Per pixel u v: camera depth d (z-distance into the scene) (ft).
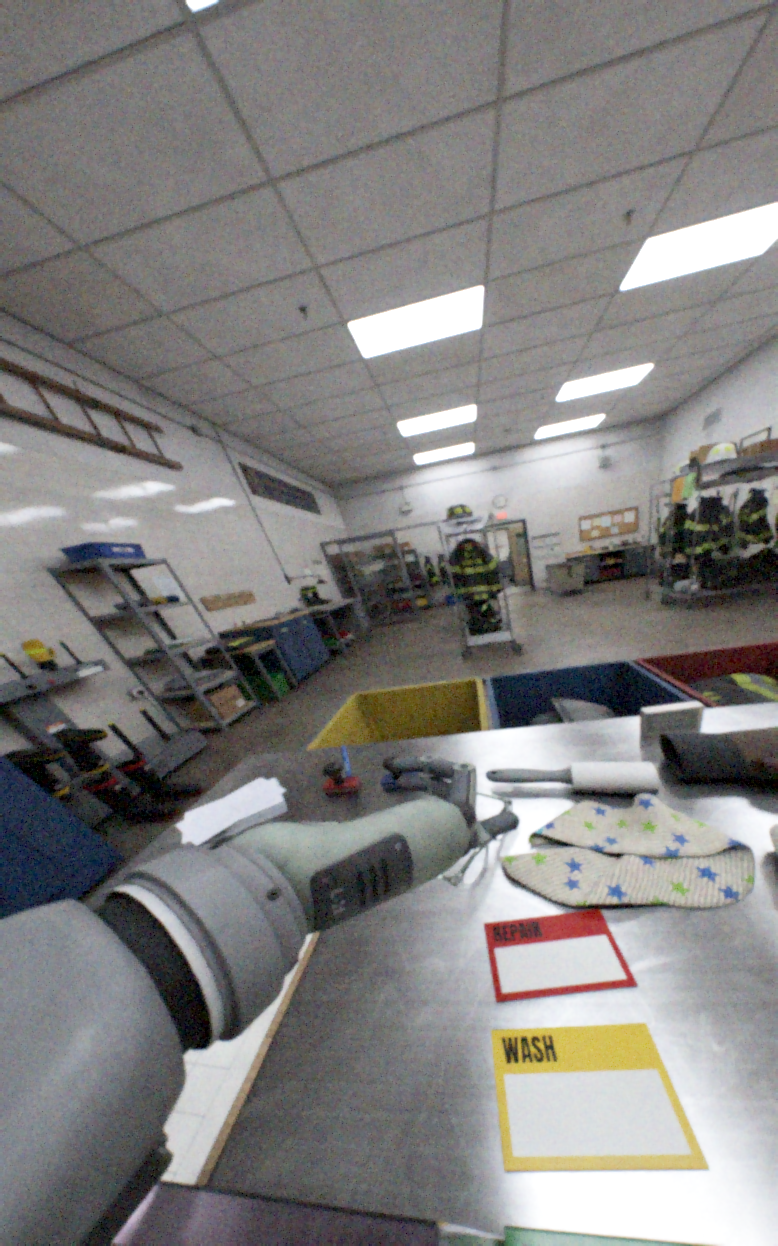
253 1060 0.850
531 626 16.083
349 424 16.291
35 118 4.894
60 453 8.218
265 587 15.194
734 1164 0.612
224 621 12.306
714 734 1.565
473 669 11.322
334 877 0.407
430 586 29.799
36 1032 0.217
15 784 4.188
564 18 4.806
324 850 0.420
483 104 5.576
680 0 4.823
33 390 7.945
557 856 1.228
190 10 4.216
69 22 4.165
